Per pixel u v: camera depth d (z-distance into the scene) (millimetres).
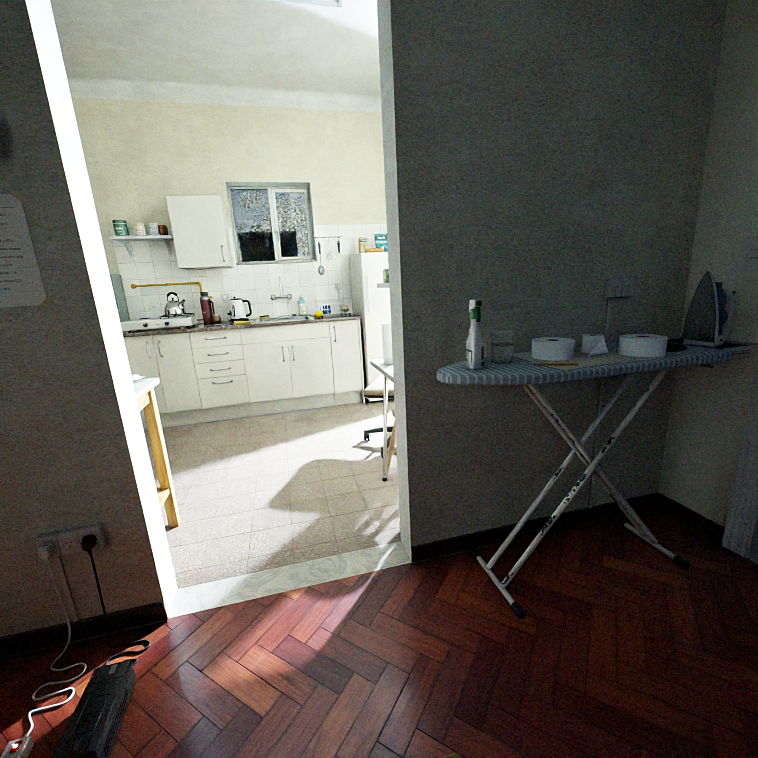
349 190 3907
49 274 1102
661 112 1457
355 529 1889
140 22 2564
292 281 3970
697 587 1435
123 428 1243
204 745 1022
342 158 3823
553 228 1456
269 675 1198
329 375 3707
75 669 1253
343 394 3853
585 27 1315
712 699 1063
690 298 1665
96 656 1294
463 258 1395
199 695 1150
